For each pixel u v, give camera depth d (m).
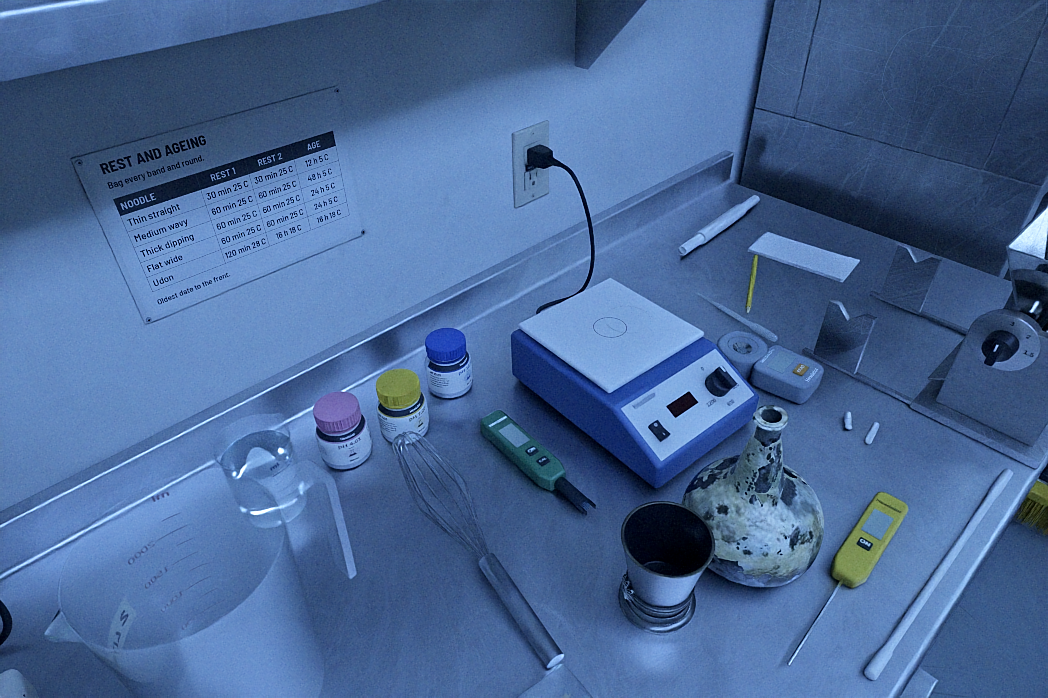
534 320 0.872
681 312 1.041
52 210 0.618
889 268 1.124
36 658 0.638
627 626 0.650
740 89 1.318
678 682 0.608
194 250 0.721
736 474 0.654
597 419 0.798
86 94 0.597
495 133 0.940
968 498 0.758
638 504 0.761
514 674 0.617
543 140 1.002
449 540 0.730
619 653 0.630
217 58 0.656
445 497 0.775
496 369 0.946
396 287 0.941
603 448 0.828
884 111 1.172
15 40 0.375
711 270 1.130
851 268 1.116
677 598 0.614
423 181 0.892
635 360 0.806
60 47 0.390
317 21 0.705
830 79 1.214
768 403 0.882
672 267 1.140
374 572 0.701
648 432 0.760
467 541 0.728
